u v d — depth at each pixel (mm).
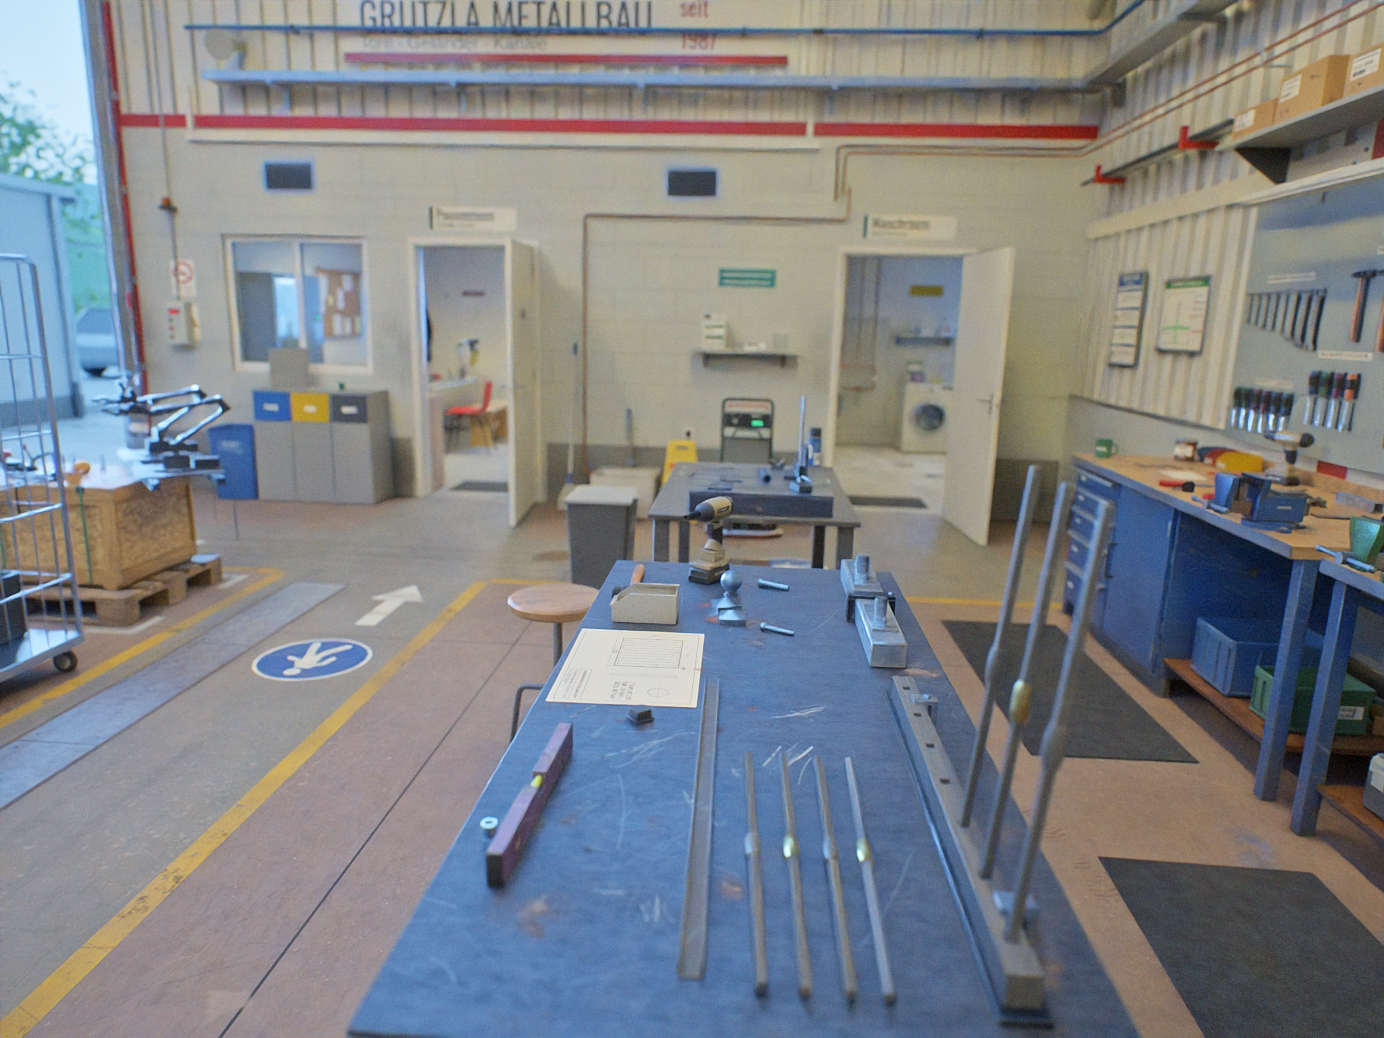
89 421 11841
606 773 1483
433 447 7747
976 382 6498
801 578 2644
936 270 11007
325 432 7065
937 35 6529
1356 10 3808
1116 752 3282
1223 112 4831
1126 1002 2068
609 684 1841
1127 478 4017
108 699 3513
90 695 3546
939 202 6766
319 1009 1985
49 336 11627
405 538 6140
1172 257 5357
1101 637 4467
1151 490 3773
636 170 6867
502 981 1014
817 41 6621
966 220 6780
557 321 7152
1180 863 2604
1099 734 3424
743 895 1177
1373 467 3513
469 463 9297
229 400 7480
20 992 2011
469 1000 985
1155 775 3130
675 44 6640
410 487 7529
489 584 5144
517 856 1243
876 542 6375
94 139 6878
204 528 6272
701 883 1195
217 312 7326
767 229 6893
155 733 3245
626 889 1183
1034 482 1150
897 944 1091
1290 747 2984
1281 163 4194
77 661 3764
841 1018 973
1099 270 6476
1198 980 2135
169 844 2578
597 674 1891
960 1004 997
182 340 7289
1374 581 2414
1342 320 3733
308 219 7116
